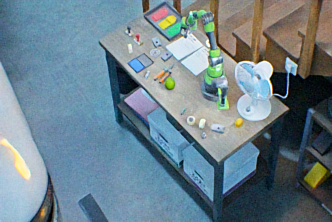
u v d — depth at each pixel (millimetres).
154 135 4670
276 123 4160
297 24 3998
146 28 4545
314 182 4601
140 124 4849
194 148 4379
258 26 3927
